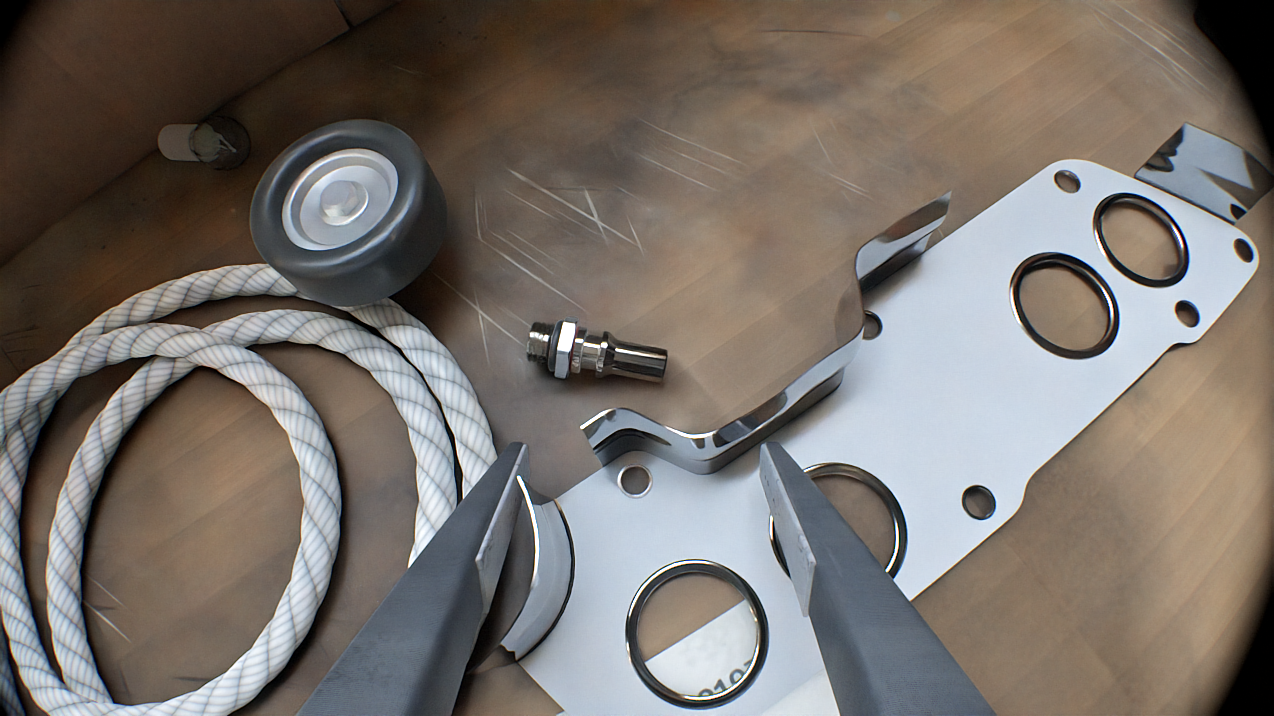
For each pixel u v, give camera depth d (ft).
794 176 0.738
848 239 0.703
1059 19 0.809
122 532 0.643
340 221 0.604
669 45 0.826
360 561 0.616
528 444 0.646
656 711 0.542
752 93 0.787
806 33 0.819
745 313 0.680
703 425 0.640
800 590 0.419
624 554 0.592
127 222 0.796
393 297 0.719
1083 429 0.608
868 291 0.667
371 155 0.622
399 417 0.667
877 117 0.761
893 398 0.624
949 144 0.741
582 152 0.772
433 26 0.875
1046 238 0.674
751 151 0.755
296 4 0.801
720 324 0.678
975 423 0.608
